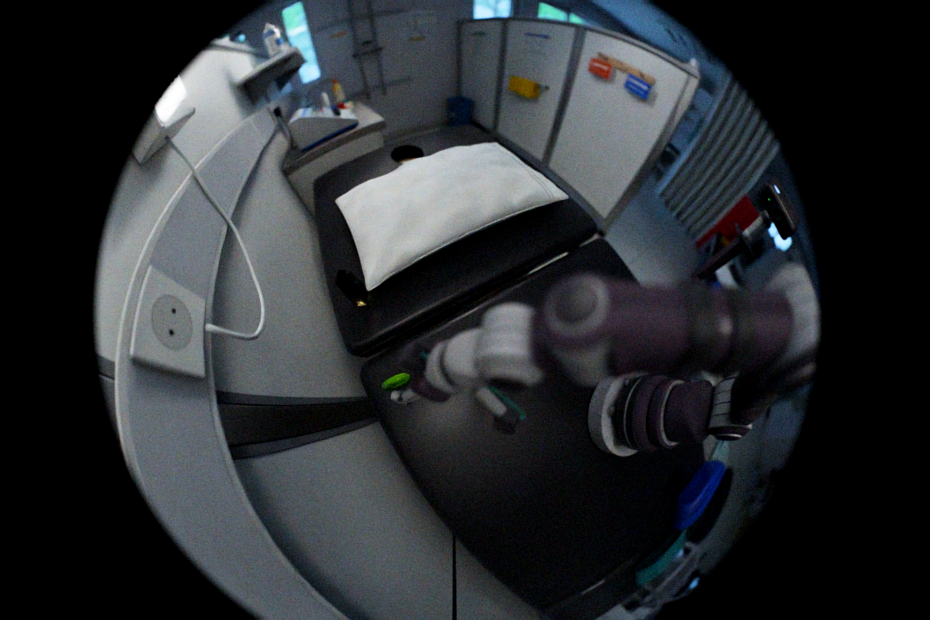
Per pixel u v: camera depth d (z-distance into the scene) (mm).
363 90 1157
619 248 1313
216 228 138
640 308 62
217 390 118
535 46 586
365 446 390
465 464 294
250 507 59
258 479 109
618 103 552
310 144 498
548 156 1333
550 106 967
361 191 393
